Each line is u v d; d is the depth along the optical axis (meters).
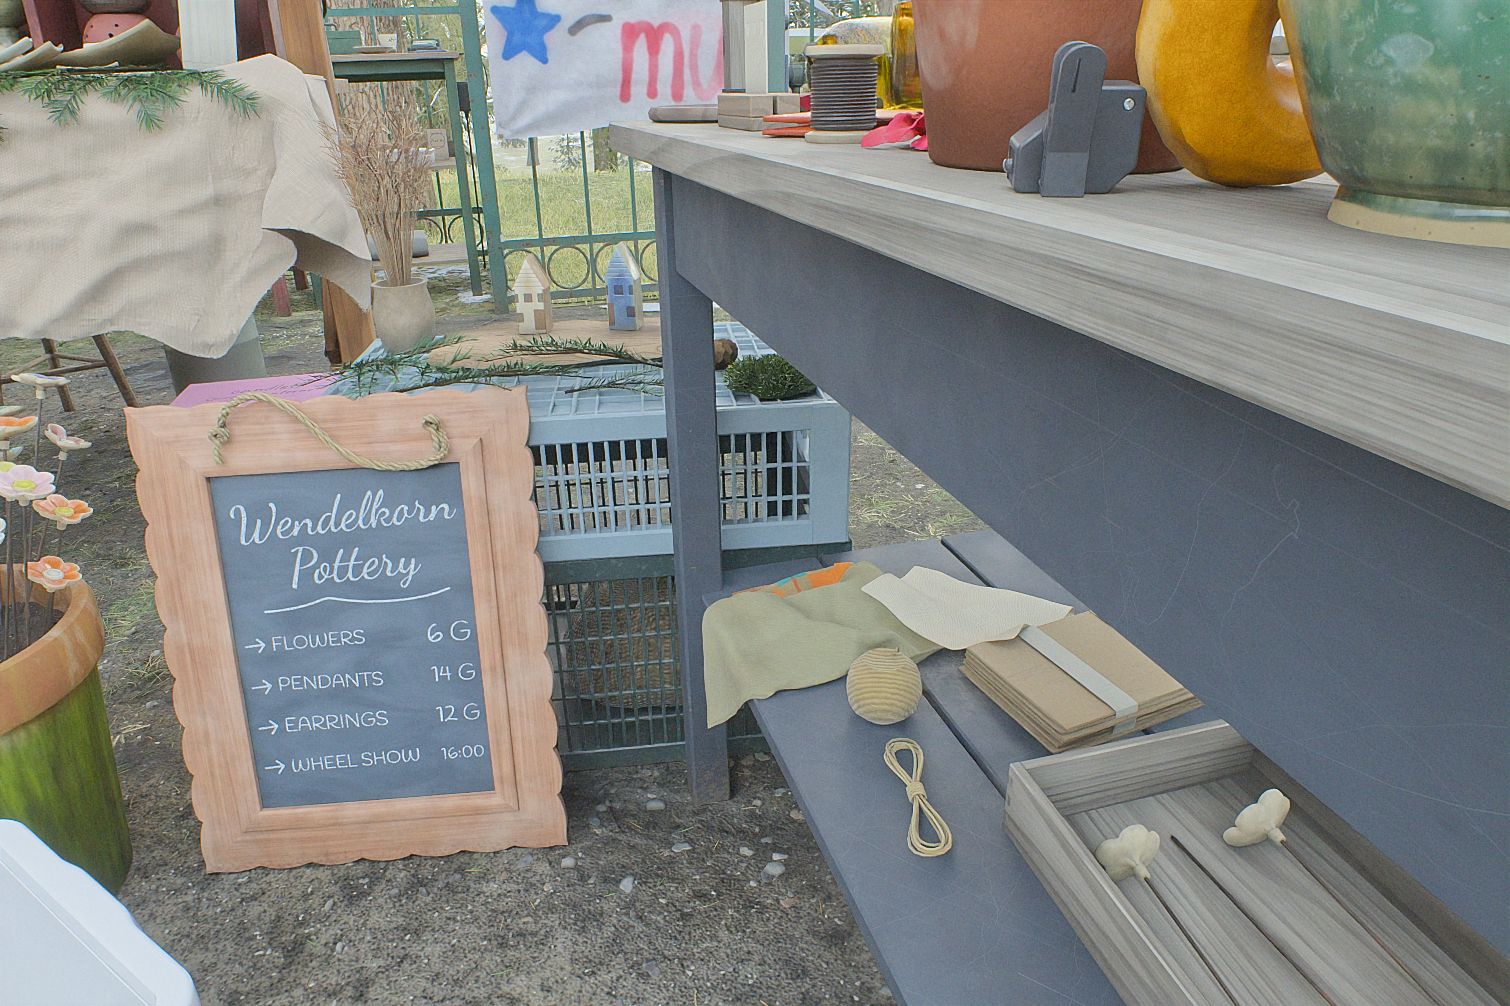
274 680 0.999
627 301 1.214
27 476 0.804
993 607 0.959
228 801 1.015
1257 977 0.561
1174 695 0.796
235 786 1.007
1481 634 0.181
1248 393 0.182
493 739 1.030
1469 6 0.173
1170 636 0.273
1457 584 0.185
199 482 0.944
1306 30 0.208
